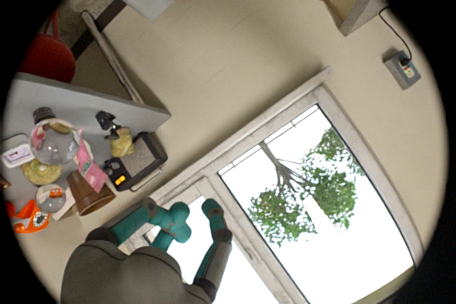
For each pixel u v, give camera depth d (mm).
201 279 149
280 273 819
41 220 697
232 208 849
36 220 666
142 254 117
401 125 654
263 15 741
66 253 854
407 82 601
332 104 733
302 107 759
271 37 741
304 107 757
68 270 108
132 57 885
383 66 654
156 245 217
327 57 700
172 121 858
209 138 825
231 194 876
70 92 385
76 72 972
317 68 712
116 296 102
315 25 700
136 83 888
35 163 448
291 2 713
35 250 726
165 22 837
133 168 770
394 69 616
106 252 121
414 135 644
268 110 698
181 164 861
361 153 719
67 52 562
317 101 746
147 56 867
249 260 772
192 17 808
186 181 890
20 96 298
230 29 775
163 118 806
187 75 829
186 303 115
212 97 810
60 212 819
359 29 663
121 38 894
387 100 661
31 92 313
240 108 787
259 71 761
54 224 888
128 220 162
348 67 685
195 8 802
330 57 698
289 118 773
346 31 646
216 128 815
